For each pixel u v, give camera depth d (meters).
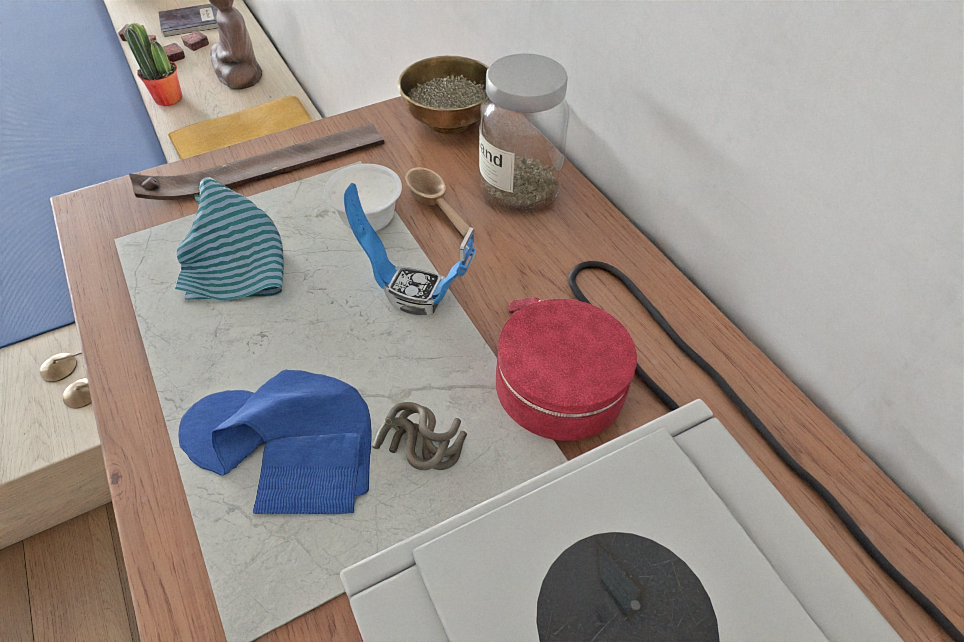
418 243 0.643
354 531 0.457
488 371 0.544
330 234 0.645
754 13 0.464
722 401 0.531
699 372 0.548
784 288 0.537
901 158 0.409
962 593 0.437
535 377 0.480
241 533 0.456
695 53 0.527
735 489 0.376
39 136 1.730
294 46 1.857
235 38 1.810
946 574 0.445
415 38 1.039
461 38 0.893
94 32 2.075
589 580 0.338
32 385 1.244
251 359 0.549
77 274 0.613
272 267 0.589
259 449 0.497
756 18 0.464
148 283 0.602
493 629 0.323
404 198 0.685
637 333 0.574
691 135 0.567
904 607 0.431
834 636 0.327
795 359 0.557
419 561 0.344
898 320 0.454
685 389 0.538
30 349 1.297
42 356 1.287
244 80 1.864
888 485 0.486
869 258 0.456
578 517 0.360
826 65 0.430
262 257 0.598
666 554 0.347
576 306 0.529
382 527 0.459
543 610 0.328
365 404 0.520
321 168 0.715
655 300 0.598
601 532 0.354
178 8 2.189
